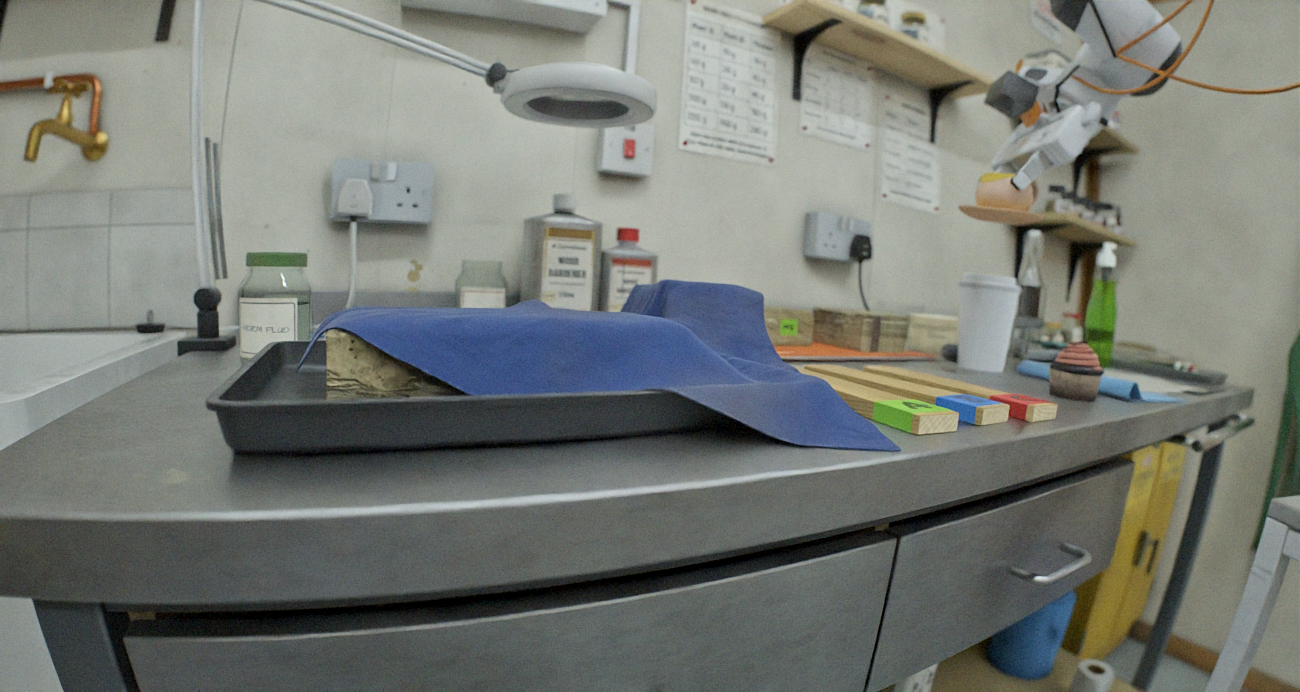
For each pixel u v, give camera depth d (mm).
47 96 551
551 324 369
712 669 330
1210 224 1290
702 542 273
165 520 172
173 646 200
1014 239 1480
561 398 302
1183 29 1254
